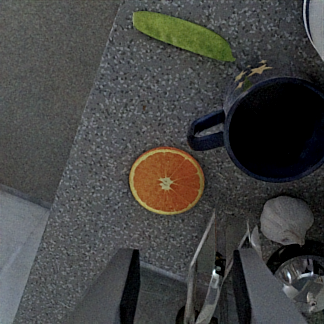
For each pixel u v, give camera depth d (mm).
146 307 744
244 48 369
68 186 450
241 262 137
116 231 469
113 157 429
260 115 387
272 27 359
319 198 426
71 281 508
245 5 354
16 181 1536
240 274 130
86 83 1346
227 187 431
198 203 443
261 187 427
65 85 1356
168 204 439
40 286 517
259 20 358
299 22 355
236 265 135
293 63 340
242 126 391
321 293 425
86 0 1235
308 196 426
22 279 1247
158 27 364
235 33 364
